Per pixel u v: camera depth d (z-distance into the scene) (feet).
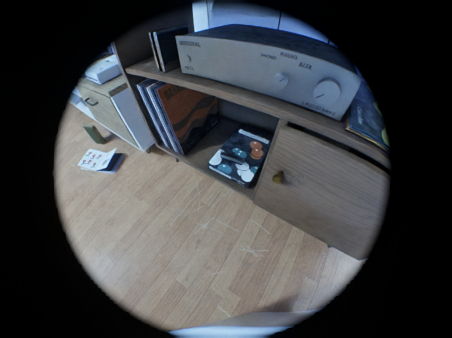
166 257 1.966
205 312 1.592
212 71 1.063
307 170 1.006
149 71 1.340
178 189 2.583
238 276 1.829
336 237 1.343
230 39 0.867
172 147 2.349
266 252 1.990
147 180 2.699
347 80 0.642
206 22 1.978
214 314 1.579
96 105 2.377
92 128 2.866
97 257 1.913
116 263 1.890
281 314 1.326
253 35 0.955
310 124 0.851
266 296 1.681
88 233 2.115
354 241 1.216
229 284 1.777
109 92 1.711
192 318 1.547
